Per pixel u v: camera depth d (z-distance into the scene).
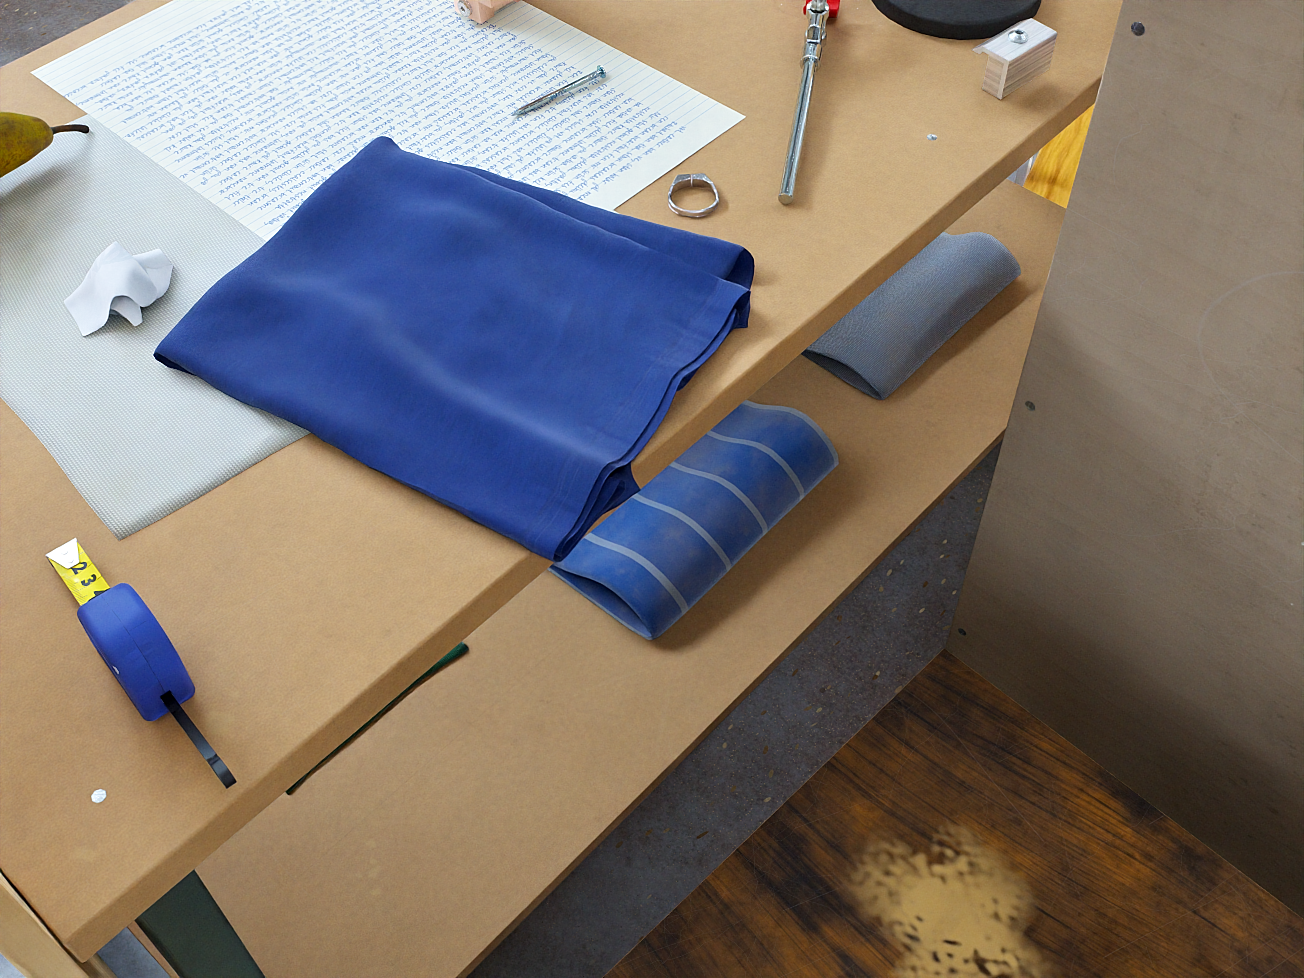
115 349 0.803
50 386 0.785
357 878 1.186
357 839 1.209
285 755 0.636
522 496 0.720
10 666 0.667
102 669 0.666
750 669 1.316
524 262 0.831
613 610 1.354
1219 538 0.904
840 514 1.433
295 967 1.137
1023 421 0.968
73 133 0.935
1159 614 0.989
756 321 0.814
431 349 0.787
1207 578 0.933
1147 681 1.043
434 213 0.851
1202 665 0.989
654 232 0.846
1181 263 0.795
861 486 1.456
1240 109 0.712
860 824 0.883
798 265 0.845
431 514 0.725
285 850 1.203
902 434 1.502
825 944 0.834
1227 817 1.073
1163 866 0.863
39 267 0.849
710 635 1.341
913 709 0.936
